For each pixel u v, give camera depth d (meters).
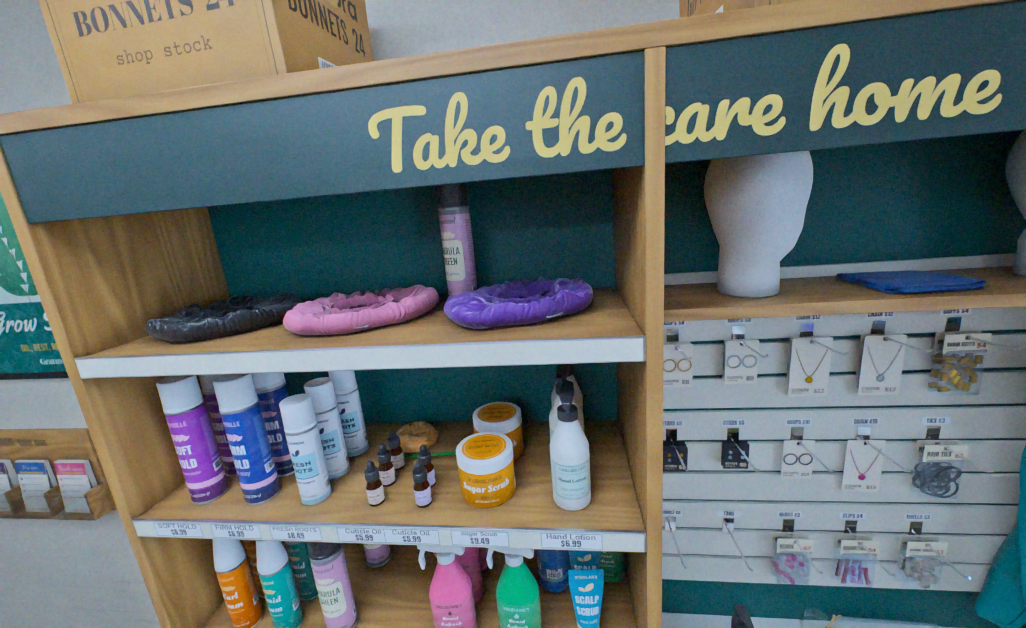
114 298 0.706
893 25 0.416
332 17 0.625
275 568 0.770
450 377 0.931
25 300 1.031
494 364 0.558
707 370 0.844
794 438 0.855
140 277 0.750
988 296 0.581
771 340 0.823
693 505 0.925
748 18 0.426
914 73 0.424
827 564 0.921
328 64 0.612
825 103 0.440
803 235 0.768
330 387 0.759
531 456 0.802
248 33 0.523
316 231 0.883
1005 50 0.410
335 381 0.814
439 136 0.497
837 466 0.861
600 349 0.534
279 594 0.781
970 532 0.862
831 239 0.764
